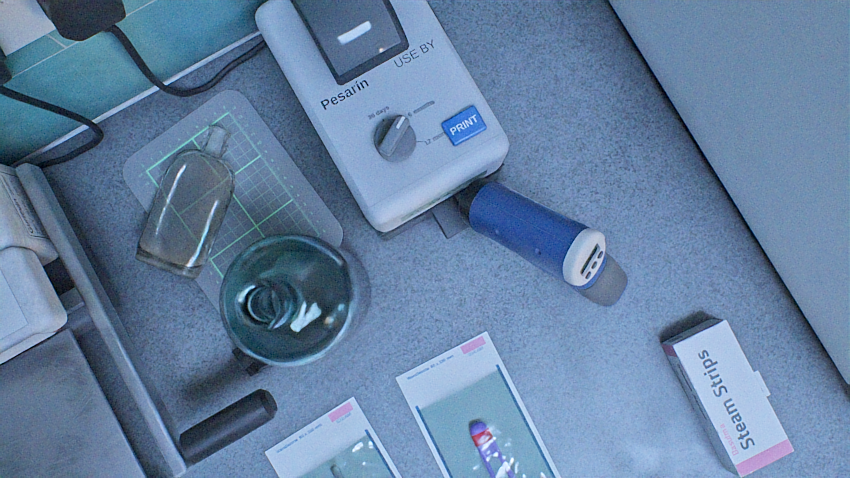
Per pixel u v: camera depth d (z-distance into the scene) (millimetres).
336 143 477
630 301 591
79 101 564
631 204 599
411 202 477
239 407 500
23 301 464
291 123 606
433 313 590
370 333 588
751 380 555
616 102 608
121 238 597
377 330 589
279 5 487
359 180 474
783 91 444
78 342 588
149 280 593
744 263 594
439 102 480
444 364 584
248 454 579
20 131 558
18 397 533
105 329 506
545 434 580
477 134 476
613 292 561
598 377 585
